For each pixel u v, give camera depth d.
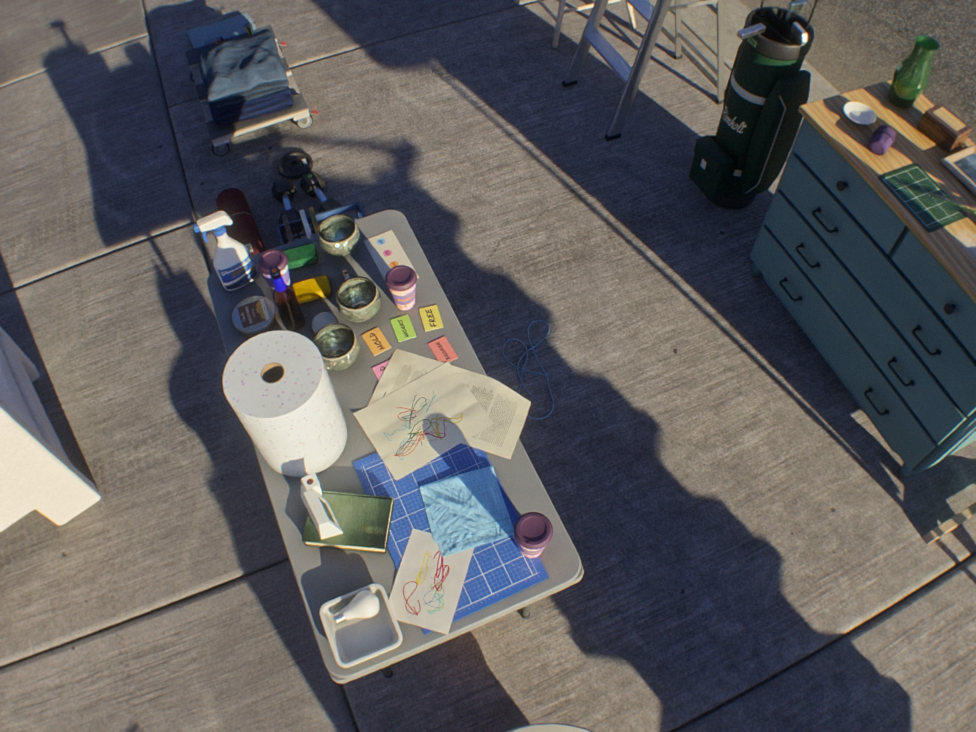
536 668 2.259
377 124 3.559
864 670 2.218
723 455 2.628
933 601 2.324
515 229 3.191
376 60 3.831
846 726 2.131
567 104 3.619
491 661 2.273
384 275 2.129
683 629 2.312
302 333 2.030
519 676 2.247
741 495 2.547
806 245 2.587
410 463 1.821
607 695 2.212
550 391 2.769
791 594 2.359
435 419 1.884
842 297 2.500
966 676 2.186
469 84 3.709
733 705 2.185
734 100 2.826
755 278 3.042
